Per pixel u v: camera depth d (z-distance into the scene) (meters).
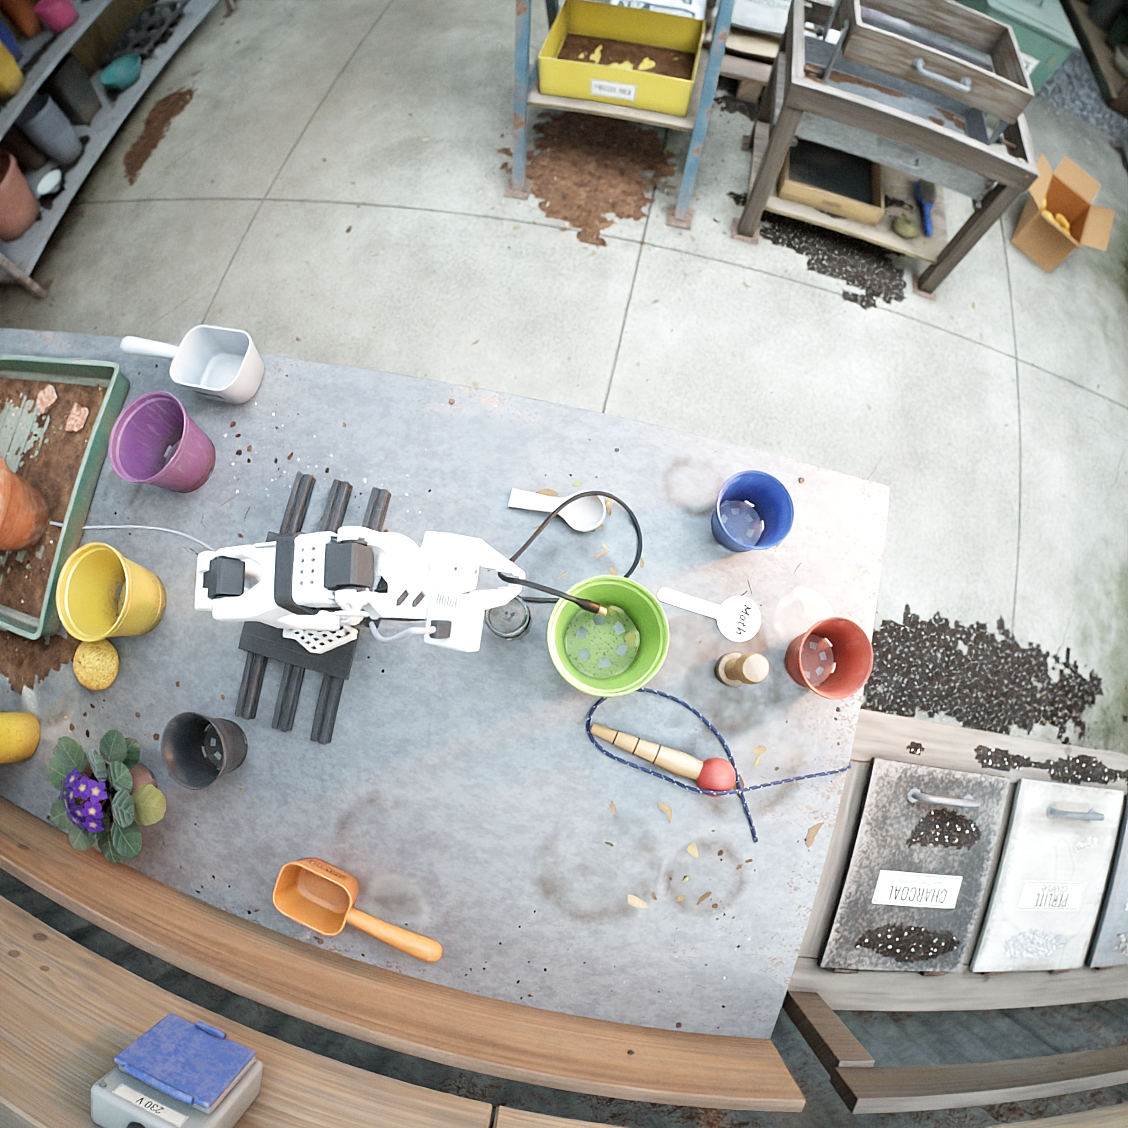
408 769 0.695
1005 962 0.720
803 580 0.730
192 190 1.873
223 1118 0.317
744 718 0.702
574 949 0.654
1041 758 0.796
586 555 0.738
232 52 2.038
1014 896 0.741
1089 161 1.931
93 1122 0.278
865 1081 0.512
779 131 1.342
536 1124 0.447
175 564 0.740
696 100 1.544
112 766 0.598
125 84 1.812
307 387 0.781
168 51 1.889
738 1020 0.633
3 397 0.788
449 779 0.693
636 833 0.680
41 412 0.772
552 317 1.738
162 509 0.753
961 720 1.521
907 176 1.700
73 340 0.808
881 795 0.778
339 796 0.688
